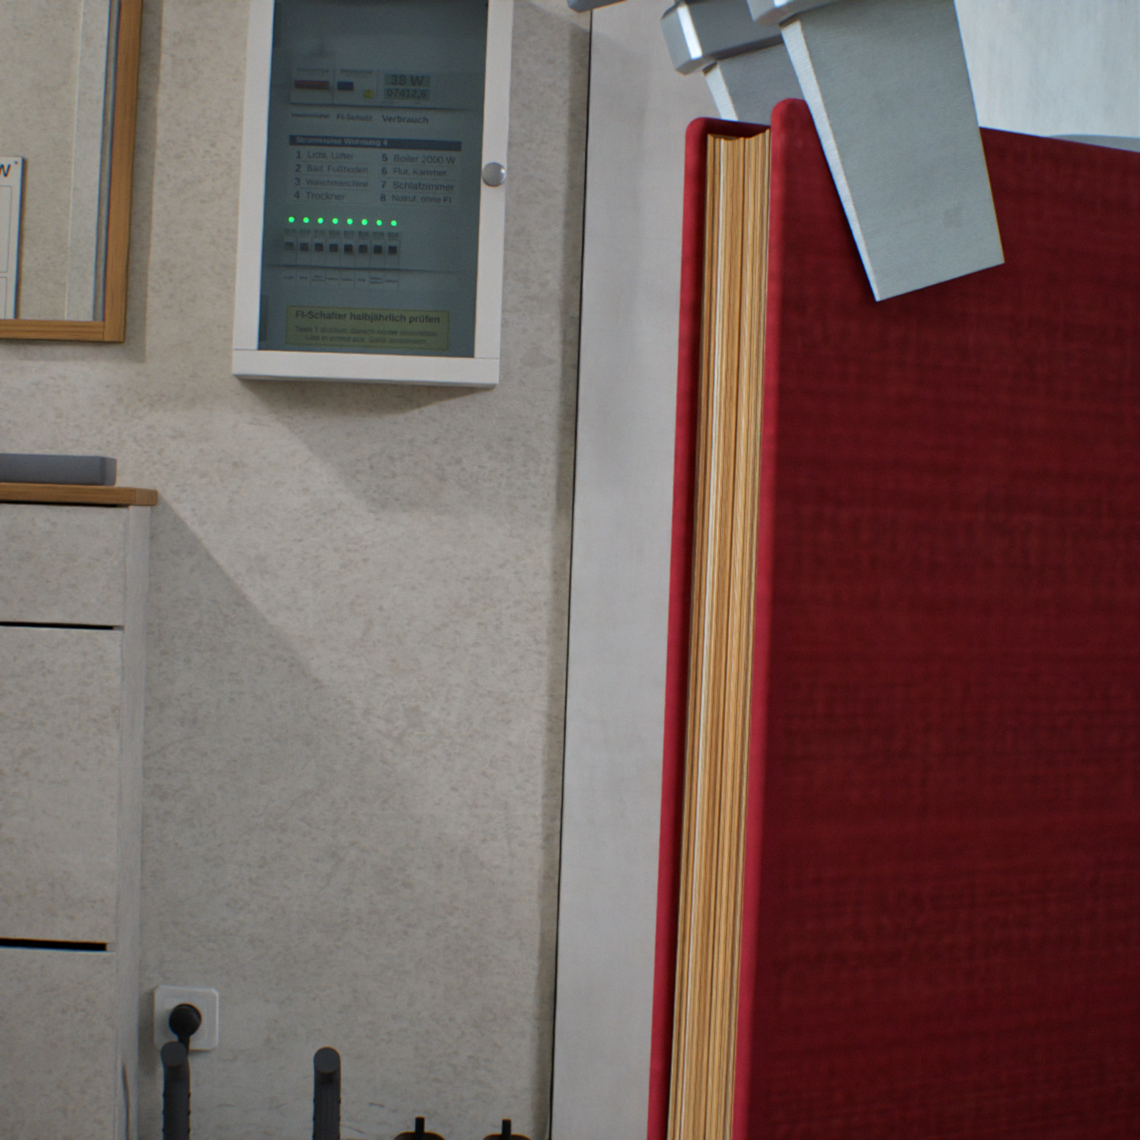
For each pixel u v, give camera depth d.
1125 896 0.445
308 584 3.248
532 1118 3.282
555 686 3.270
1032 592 0.431
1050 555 0.433
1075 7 0.973
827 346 0.409
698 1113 0.423
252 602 3.244
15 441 3.220
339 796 3.256
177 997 3.238
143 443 3.230
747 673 0.414
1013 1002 0.433
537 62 3.250
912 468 0.418
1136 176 0.440
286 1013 3.258
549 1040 3.281
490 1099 3.278
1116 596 0.441
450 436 3.255
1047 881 0.436
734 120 0.448
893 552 0.416
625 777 3.259
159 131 3.222
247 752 3.248
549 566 3.266
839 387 0.410
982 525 0.426
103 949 3.234
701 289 0.428
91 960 2.972
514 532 3.263
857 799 0.415
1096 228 0.436
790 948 0.409
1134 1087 0.449
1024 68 1.072
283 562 3.245
